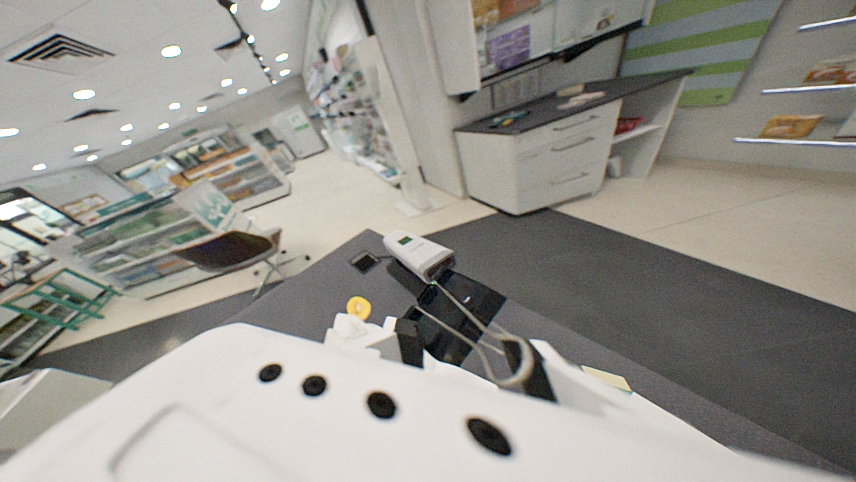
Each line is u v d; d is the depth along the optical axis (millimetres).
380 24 1421
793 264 772
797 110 931
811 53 847
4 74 1548
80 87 2111
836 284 697
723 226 956
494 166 1298
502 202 1426
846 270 715
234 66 3225
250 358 67
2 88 1682
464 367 277
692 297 791
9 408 512
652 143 1201
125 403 53
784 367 601
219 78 3483
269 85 5560
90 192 5946
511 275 1104
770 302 714
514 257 1186
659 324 761
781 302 705
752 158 1095
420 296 122
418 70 1345
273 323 452
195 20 1811
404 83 1571
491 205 1571
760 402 568
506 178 1266
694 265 871
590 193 1360
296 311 458
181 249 1163
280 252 2001
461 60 1074
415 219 1816
